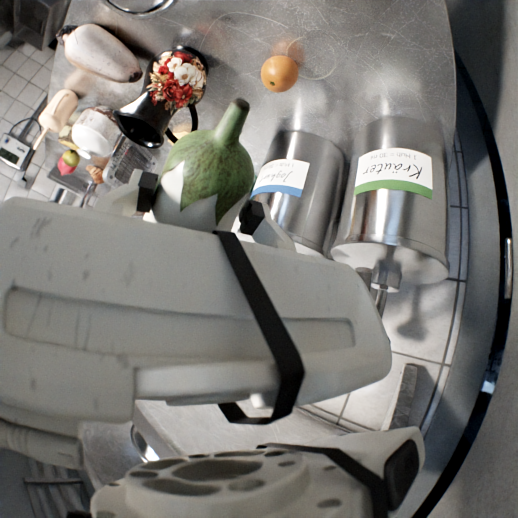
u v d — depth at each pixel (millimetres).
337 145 364
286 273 104
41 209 60
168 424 226
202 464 67
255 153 472
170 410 259
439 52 133
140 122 264
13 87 627
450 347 287
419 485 206
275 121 358
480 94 273
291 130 368
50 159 841
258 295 78
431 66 156
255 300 75
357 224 250
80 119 364
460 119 359
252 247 103
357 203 261
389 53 169
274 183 346
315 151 346
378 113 263
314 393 69
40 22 444
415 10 102
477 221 305
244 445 233
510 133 184
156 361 57
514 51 82
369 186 251
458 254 323
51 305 51
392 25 134
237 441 238
